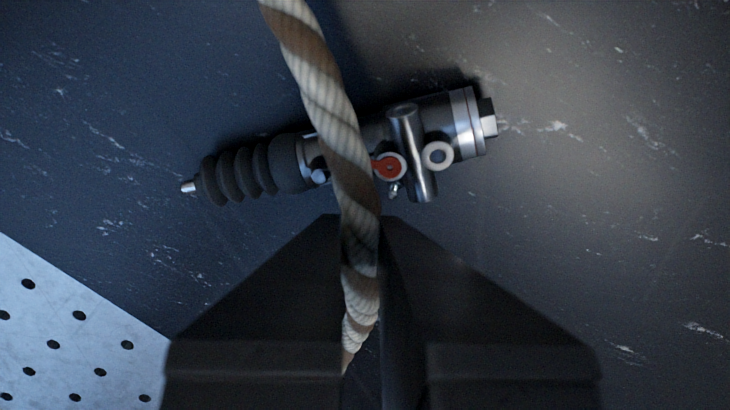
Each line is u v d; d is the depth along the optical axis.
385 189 0.220
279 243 0.234
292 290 0.104
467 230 0.228
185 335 0.083
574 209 0.221
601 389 0.269
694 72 0.193
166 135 0.212
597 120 0.203
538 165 0.212
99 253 0.240
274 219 0.228
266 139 0.211
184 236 0.234
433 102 0.184
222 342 0.082
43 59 0.199
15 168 0.221
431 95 0.188
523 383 0.082
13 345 0.271
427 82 0.198
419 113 0.175
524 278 0.238
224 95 0.203
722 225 0.222
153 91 0.204
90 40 0.195
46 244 0.239
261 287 0.104
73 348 0.271
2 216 0.233
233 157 0.206
